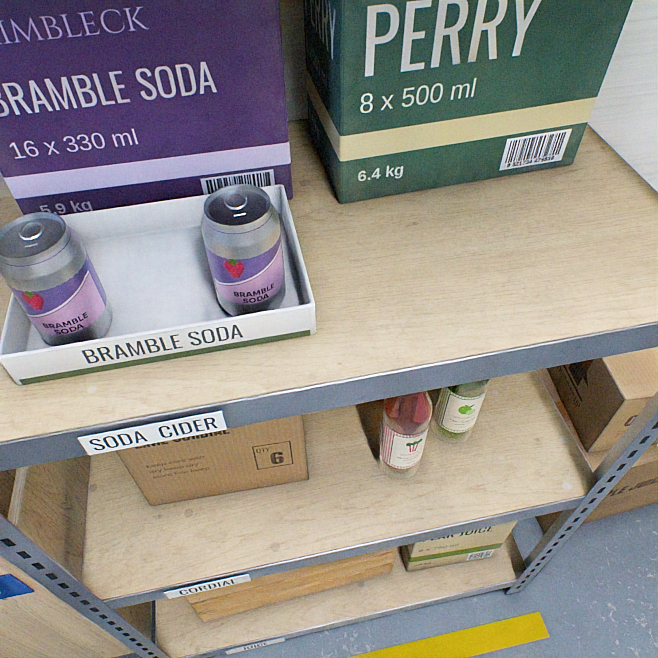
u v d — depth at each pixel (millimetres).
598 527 1315
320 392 477
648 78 835
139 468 747
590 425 1081
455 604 1214
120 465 887
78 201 590
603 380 1020
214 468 782
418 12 490
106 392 469
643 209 610
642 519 1325
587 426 1092
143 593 762
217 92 529
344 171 597
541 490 839
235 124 557
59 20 460
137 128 541
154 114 534
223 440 730
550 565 1262
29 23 458
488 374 511
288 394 470
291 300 529
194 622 1116
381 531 805
